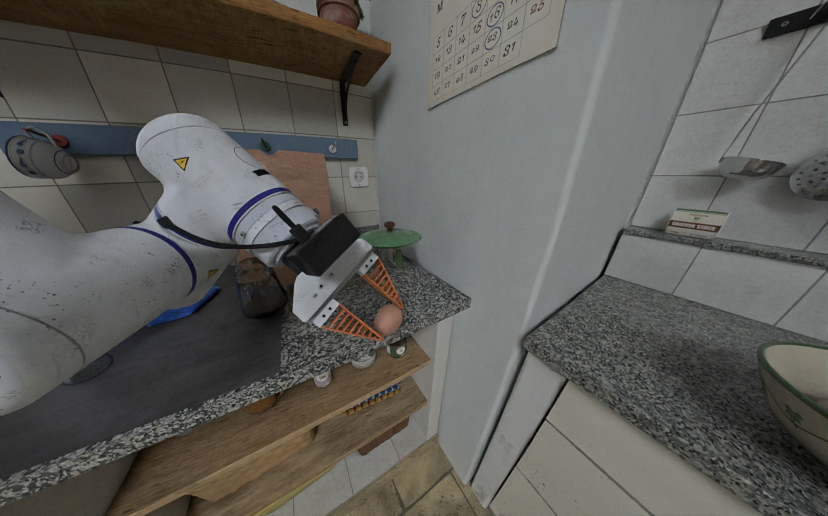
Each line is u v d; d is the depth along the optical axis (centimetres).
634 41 22.3
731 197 39.5
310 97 61.2
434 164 49.9
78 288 11.6
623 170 37.1
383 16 54.8
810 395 19.6
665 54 29.5
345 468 69.8
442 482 73.3
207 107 49.9
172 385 25.2
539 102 26.8
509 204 34.5
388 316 28.2
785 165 31.3
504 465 51.4
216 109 50.9
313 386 50.8
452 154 43.8
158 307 17.0
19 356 8.9
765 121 34.1
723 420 20.5
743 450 17.8
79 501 25.2
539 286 33.2
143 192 48.8
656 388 24.7
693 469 20.4
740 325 35.3
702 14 33.5
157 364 28.2
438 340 54.9
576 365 28.7
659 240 46.6
